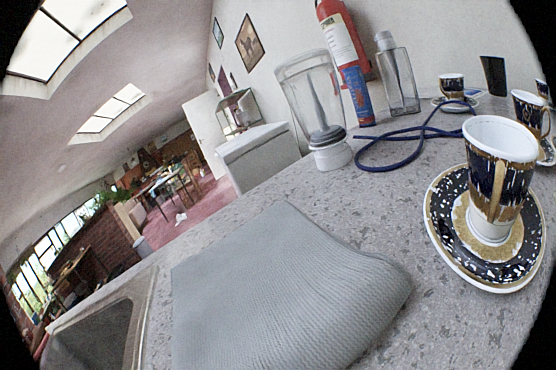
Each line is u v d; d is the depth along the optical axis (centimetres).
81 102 150.6
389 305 6.5
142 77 251.3
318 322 7.2
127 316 17.6
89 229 179.4
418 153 17.1
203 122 425.0
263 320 9.5
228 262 16.0
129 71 200.6
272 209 20.7
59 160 196.2
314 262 12.0
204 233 24.5
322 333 6.6
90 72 121.0
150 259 24.5
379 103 74.0
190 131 1031.1
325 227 15.5
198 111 413.9
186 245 23.6
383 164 19.4
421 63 43.8
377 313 6.4
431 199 9.9
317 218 17.1
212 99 422.9
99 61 120.7
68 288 157.0
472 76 26.4
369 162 21.3
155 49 199.6
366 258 9.0
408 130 21.4
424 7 27.8
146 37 156.8
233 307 11.3
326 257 11.8
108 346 15.8
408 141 20.8
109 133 360.3
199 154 1087.7
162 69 279.0
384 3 40.5
